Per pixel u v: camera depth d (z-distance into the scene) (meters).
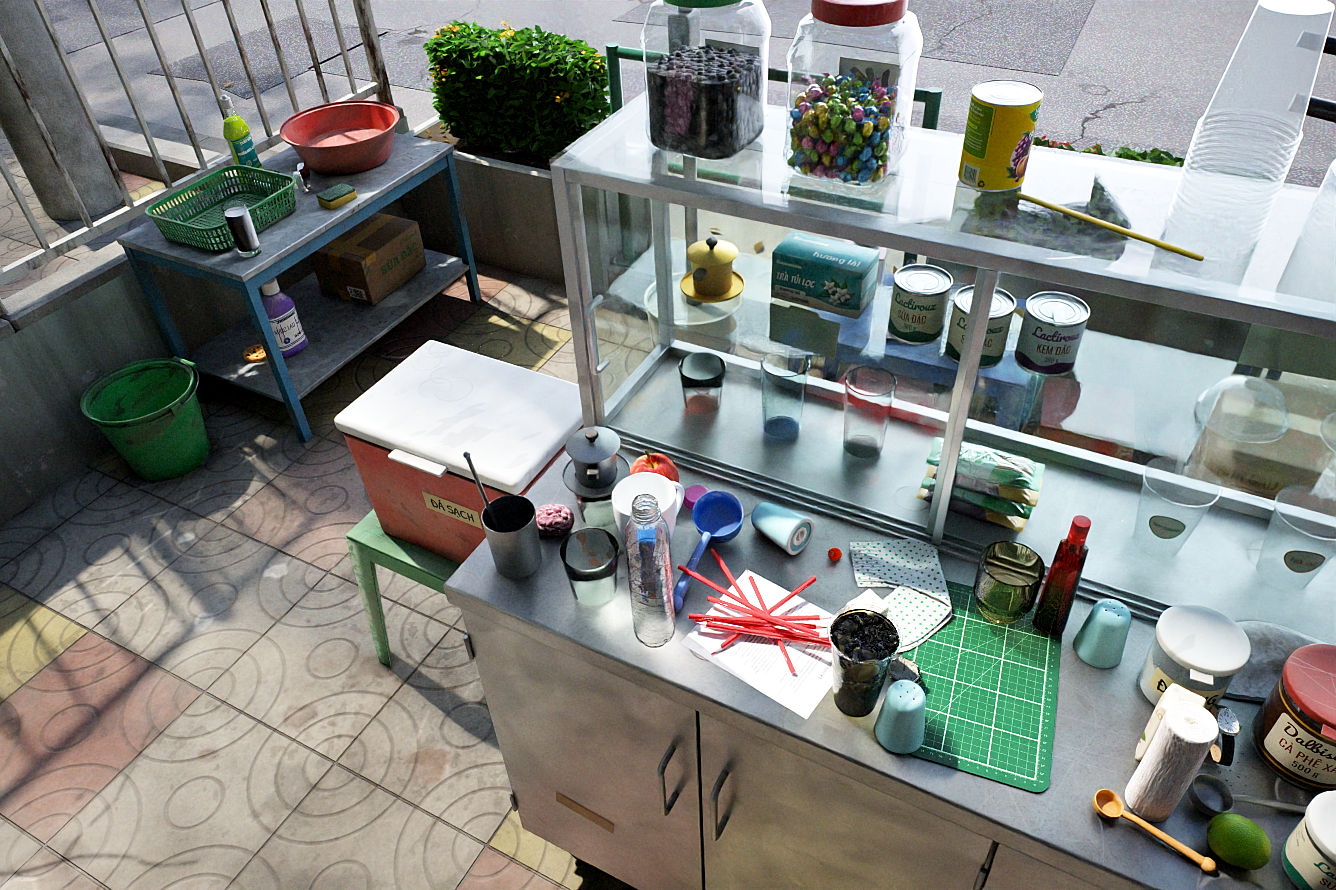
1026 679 1.136
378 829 1.912
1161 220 2.424
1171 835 0.989
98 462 2.816
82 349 2.696
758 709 1.122
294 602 2.373
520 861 1.850
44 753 2.078
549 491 1.422
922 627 1.194
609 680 1.238
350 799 1.964
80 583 2.453
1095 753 1.062
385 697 2.149
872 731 1.094
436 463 1.682
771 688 1.142
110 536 2.578
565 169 1.211
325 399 3.006
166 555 2.515
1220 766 1.045
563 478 1.310
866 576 1.265
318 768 2.021
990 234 2.687
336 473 2.736
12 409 2.570
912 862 1.148
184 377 2.766
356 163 2.876
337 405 2.980
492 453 1.667
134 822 1.947
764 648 1.187
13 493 2.637
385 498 1.857
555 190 1.240
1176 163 2.469
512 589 1.278
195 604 2.382
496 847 1.873
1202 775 1.014
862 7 1.003
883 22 1.016
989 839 1.042
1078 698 1.116
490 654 1.360
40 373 2.609
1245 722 1.085
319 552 2.500
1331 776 0.996
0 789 2.017
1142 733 1.079
